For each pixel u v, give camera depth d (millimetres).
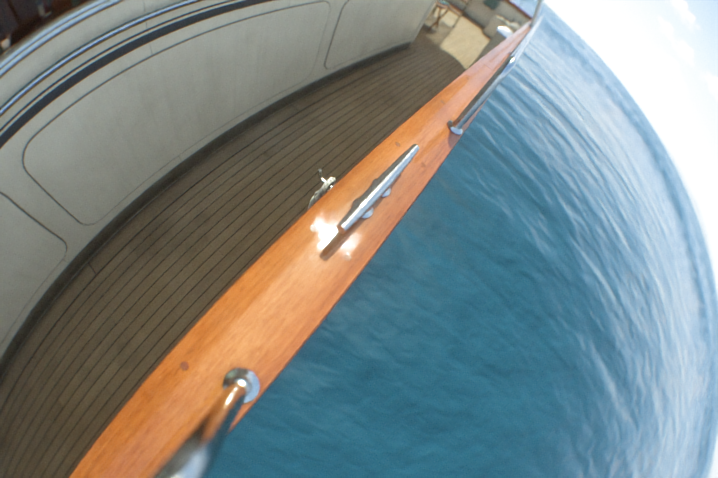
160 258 1103
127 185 955
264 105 1478
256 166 1448
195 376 304
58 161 557
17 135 358
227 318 350
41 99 380
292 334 370
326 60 1612
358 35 1643
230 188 1351
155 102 808
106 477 183
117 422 234
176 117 964
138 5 460
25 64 266
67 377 713
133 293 999
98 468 184
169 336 992
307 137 1635
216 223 1258
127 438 229
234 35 879
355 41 1684
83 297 891
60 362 723
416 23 2196
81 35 374
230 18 795
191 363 309
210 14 707
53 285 777
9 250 474
